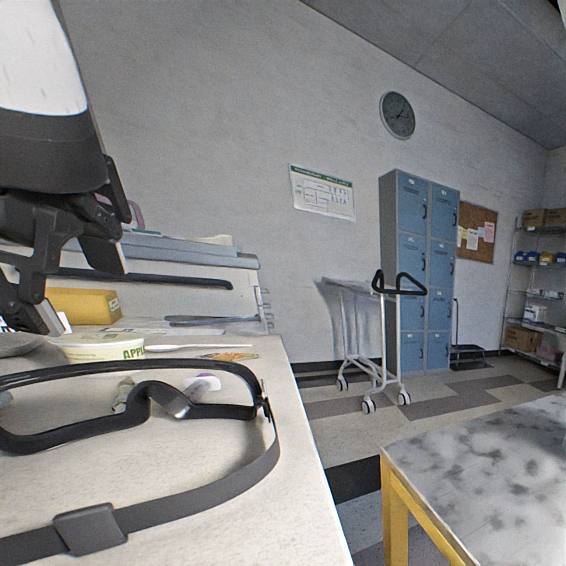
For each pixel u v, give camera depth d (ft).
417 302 8.926
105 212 0.747
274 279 7.710
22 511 0.618
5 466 0.721
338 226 8.171
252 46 6.123
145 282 3.005
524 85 8.002
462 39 6.730
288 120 6.833
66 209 0.669
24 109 0.490
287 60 6.494
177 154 6.017
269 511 0.700
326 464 5.134
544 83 7.811
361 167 8.019
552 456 1.183
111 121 5.418
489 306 12.537
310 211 7.645
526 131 10.415
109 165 0.744
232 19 5.848
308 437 1.000
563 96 8.232
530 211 11.163
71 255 2.675
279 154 6.940
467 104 9.129
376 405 7.496
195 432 0.945
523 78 7.733
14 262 0.609
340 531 0.677
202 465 0.812
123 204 0.821
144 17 5.255
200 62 5.794
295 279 7.991
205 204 6.496
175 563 0.561
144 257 2.889
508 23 6.142
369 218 8.572
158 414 1.011
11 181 0.531
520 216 11.878
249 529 0.649
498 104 9.039
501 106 9.122
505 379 10.826
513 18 5.998
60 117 0.526
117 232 0.822
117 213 0.822
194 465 0.808
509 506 0.889
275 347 1.857
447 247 8.897
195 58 5.741
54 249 0.641
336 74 7.060
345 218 8.175
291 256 7.760
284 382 1.387
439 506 0.852
